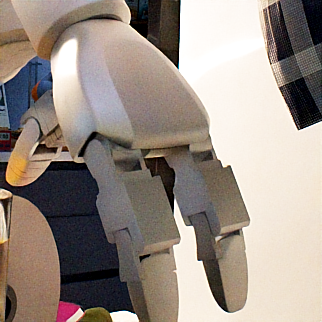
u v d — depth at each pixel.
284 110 0.547
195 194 0.408
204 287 0.596
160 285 0.362
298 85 0.464
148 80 0.414
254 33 0.577
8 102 6.929
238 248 0.406
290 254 0.530
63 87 0.404
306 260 0.517
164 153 0.405
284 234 0.536
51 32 0.432
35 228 0.463
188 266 0.613
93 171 0.383
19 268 0.446
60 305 0.505
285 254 0.533
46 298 0.472
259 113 0.566
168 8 0.674
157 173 0.659
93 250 2.552
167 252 0.375
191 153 0.419
